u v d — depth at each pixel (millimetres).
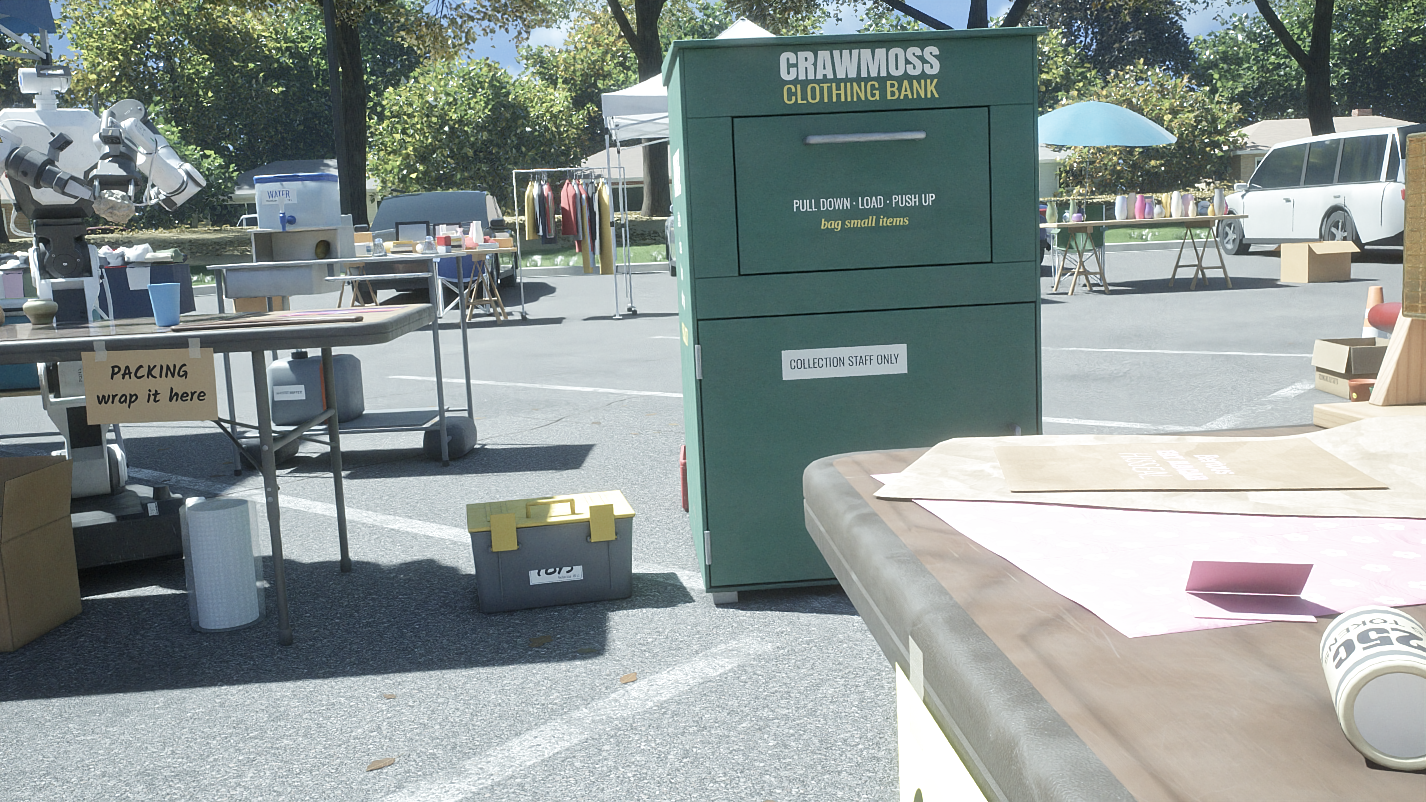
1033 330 2935
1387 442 787
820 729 2217
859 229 2874
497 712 2370
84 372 2666
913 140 2857
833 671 2500
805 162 2845
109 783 2135
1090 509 691
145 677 2665
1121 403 5772
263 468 2781
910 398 2934
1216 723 399
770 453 2926
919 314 2910
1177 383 6335
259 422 2766
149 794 2084
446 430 5099
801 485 2942
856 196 2864
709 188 2836
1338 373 5660
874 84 2834
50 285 3451
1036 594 543
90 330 2879
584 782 2049
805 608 2920
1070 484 742
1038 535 642
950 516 688
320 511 4261
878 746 2133
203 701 2505
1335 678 376
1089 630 493
